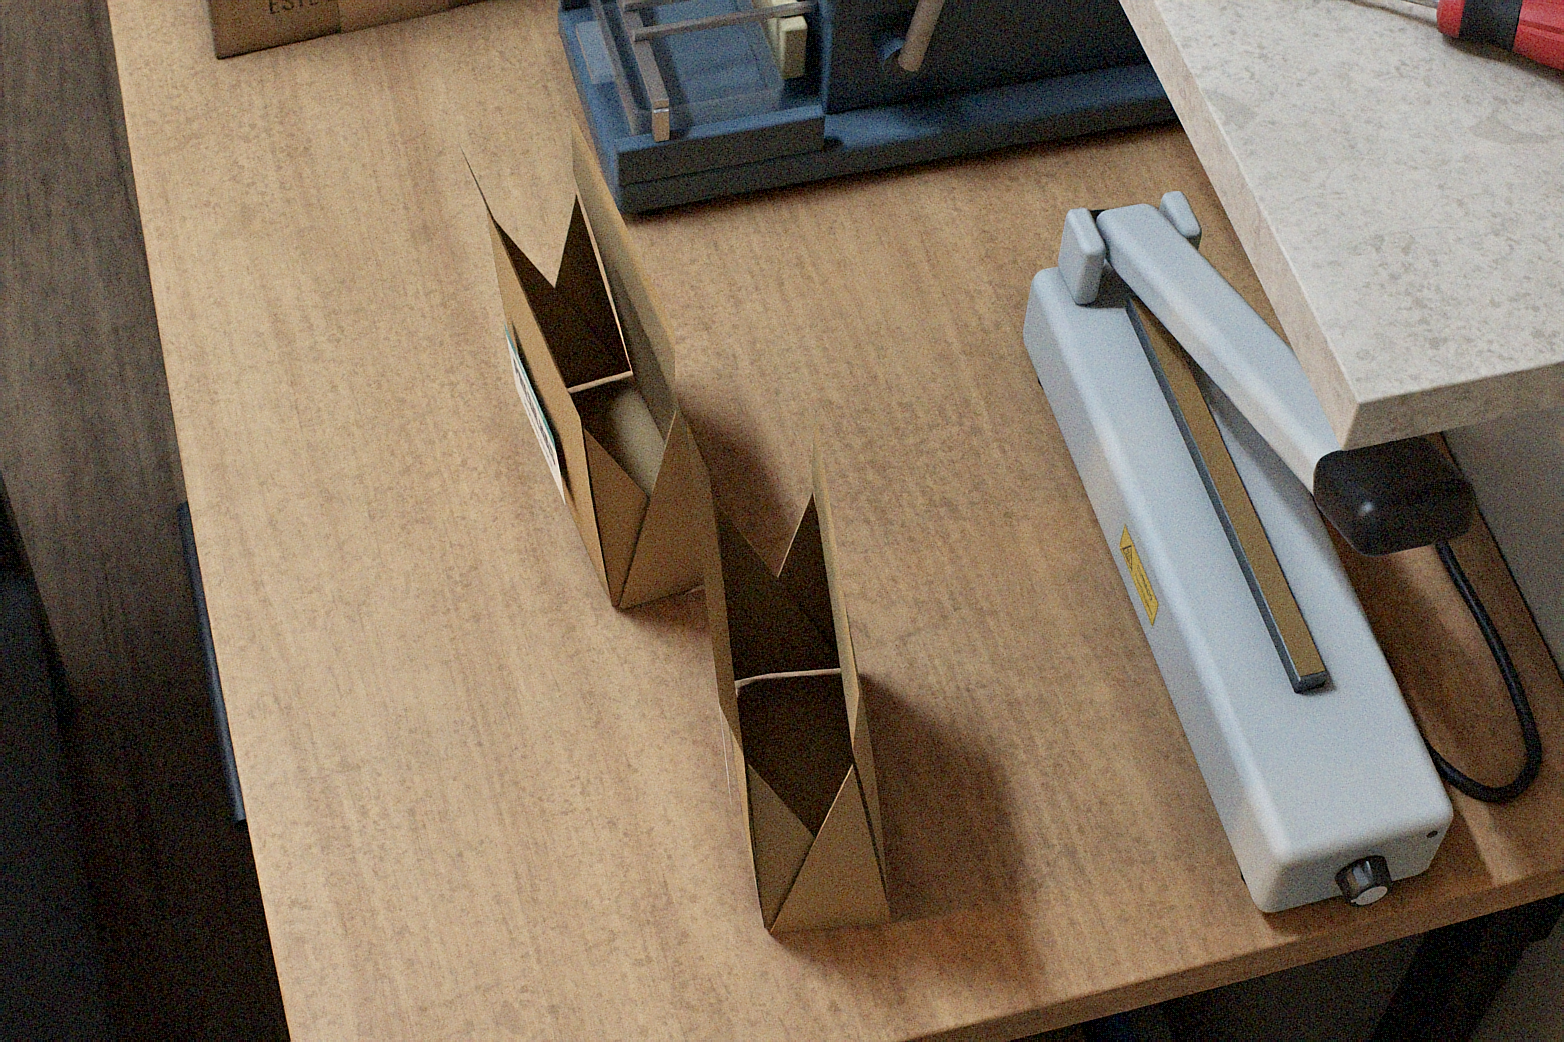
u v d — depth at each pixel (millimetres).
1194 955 1128
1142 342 1238
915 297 1330
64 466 2335
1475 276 835
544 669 1197
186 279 1319
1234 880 1149
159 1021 2034
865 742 1065
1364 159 862
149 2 1432
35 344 2413
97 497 2317
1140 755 1184
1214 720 1135
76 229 2495
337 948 1113
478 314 1313
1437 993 1318
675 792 1164
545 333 1240
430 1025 1095
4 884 1836
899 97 1363
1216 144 873
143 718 2190
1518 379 817
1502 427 1234
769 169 1344
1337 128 869
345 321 1307
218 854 2121
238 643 1197
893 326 1319
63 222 2499
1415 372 811
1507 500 1244
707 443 1273
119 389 2387
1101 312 1252
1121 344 1241
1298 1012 1666
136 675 2214
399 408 1277
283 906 1123
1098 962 1124
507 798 1158
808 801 1160
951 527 1251
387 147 1375
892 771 1174
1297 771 1112
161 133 1376
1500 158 866
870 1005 1109
